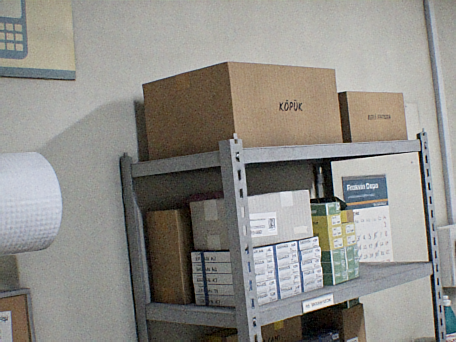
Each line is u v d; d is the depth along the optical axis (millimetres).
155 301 1906
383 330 2626
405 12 2907
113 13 1929
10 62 1702
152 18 2018
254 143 1713
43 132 1758
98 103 1874
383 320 2631
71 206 1794
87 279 1807
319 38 2512
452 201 2980
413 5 2954
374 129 2030
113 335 1844
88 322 1797
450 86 3101
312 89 1878
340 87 2568
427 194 2134
